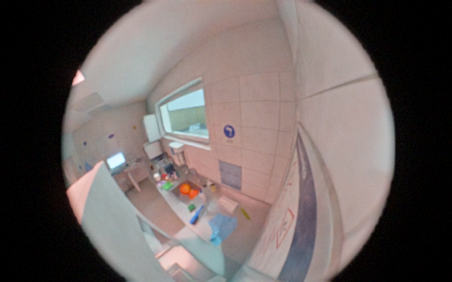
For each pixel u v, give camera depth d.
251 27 0.333
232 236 0.670
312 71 0.098
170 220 1.454
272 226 0.246
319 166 0.071
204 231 0.721
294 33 0.119
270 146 0.679
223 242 0.615
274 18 0.206
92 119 0.717
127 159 1.978
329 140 0.068
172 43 0.449
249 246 0.555
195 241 0.609
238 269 0.328
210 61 0.643
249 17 0.252
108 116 1.221
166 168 1.554
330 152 0.063
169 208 1.738
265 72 0.481
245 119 0.710
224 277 0.284
